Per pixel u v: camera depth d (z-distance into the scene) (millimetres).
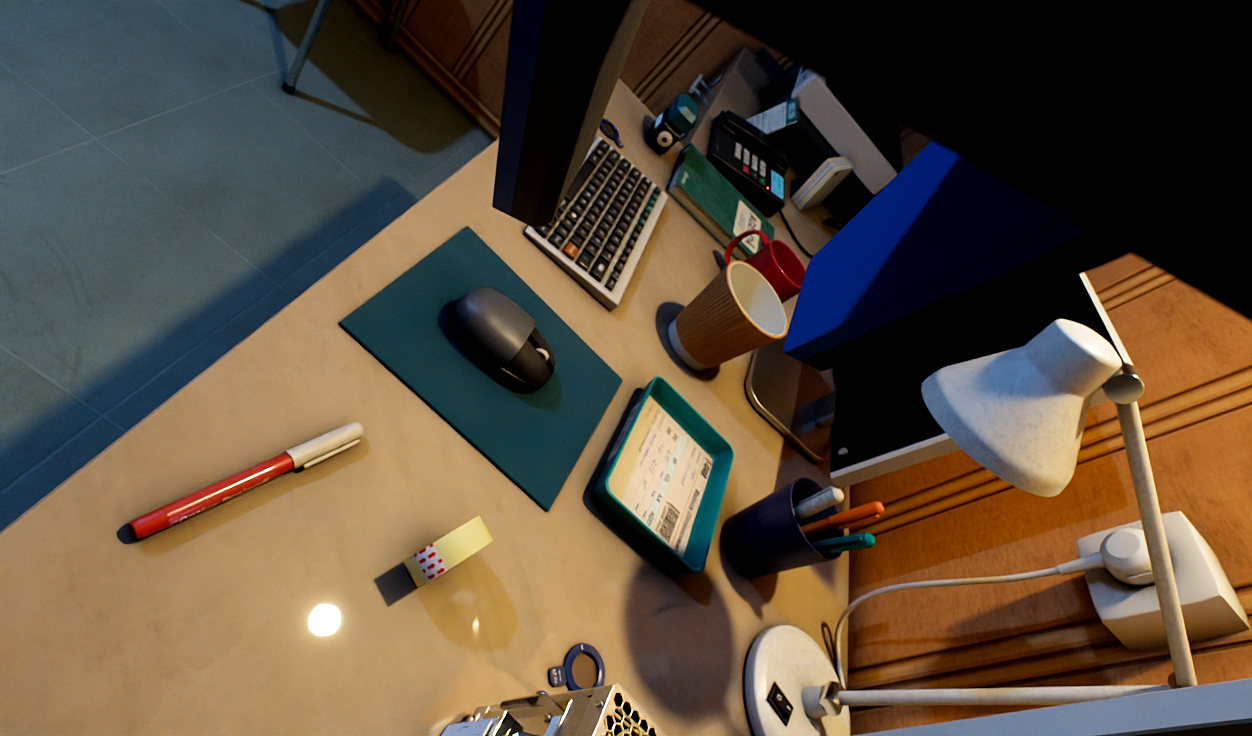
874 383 765
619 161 893
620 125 970
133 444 364
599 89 75
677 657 551
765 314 780
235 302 1234
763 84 1616
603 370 664
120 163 1216
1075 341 384
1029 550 651
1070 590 594
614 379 669
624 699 338
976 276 68
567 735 330
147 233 1186
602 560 548
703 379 786
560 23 59
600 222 776
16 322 990
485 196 677
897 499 836
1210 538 539
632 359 711
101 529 337
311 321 474
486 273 618
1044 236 59
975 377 419
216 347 1170
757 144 1212
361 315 502
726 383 817
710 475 693
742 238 939
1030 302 686
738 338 718
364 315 504
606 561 550
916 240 81
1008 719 337
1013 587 637
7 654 293
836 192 1448
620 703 347
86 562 327
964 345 705
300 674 364
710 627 594
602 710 326
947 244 73
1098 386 391
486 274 617
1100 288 824
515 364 551
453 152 1886
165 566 347
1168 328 709
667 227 913
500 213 680
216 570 362
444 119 1933
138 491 355
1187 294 721
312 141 1552
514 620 467
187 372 1118
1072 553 616
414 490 464
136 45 1359
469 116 2020
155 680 322
